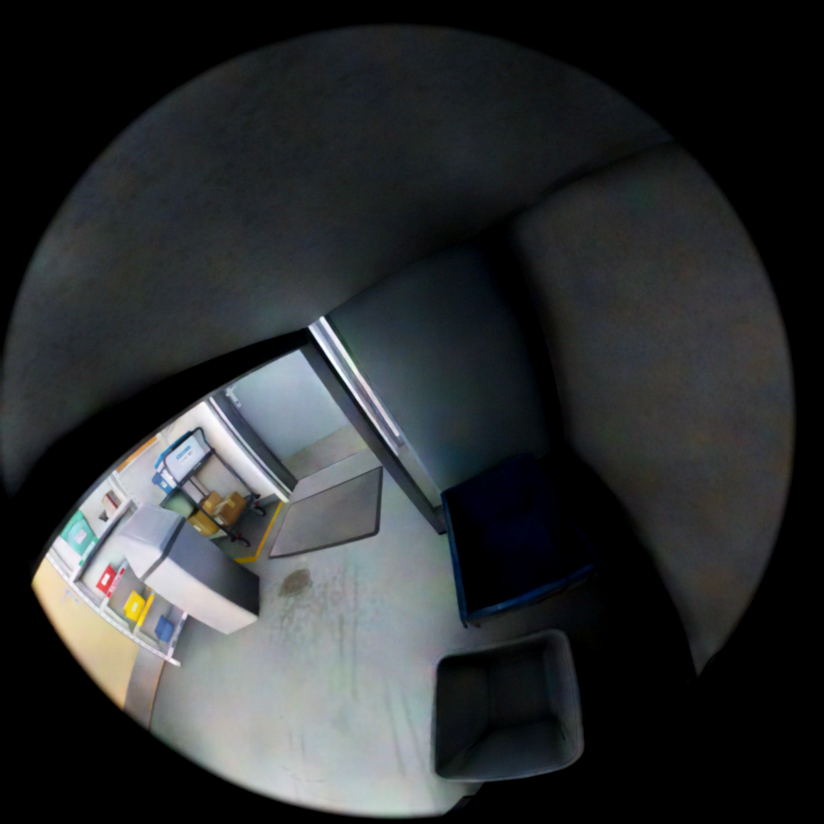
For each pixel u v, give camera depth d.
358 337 0.568
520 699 0.197
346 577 0.855
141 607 0.488
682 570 0.123
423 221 0.205
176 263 0.057
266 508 1.862
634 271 0.149
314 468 1.900
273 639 0.636
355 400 0.595
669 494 0.200
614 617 0.243
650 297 0.146
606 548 0.416
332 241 0.156
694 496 0.131
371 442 0.627
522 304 0.449
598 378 0.368
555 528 0.473
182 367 0.167
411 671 0.403
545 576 0.447
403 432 0.701
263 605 0.851
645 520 0.281
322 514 1.352
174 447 1.089
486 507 0.688
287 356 1.451
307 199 0.081
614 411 0.348
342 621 0.657
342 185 0.083
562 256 0.279
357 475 1.553
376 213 0.141
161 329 0.089
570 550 0.382
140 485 1.167
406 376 0.617
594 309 0.283
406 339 0.571
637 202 0.069
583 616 0.309
